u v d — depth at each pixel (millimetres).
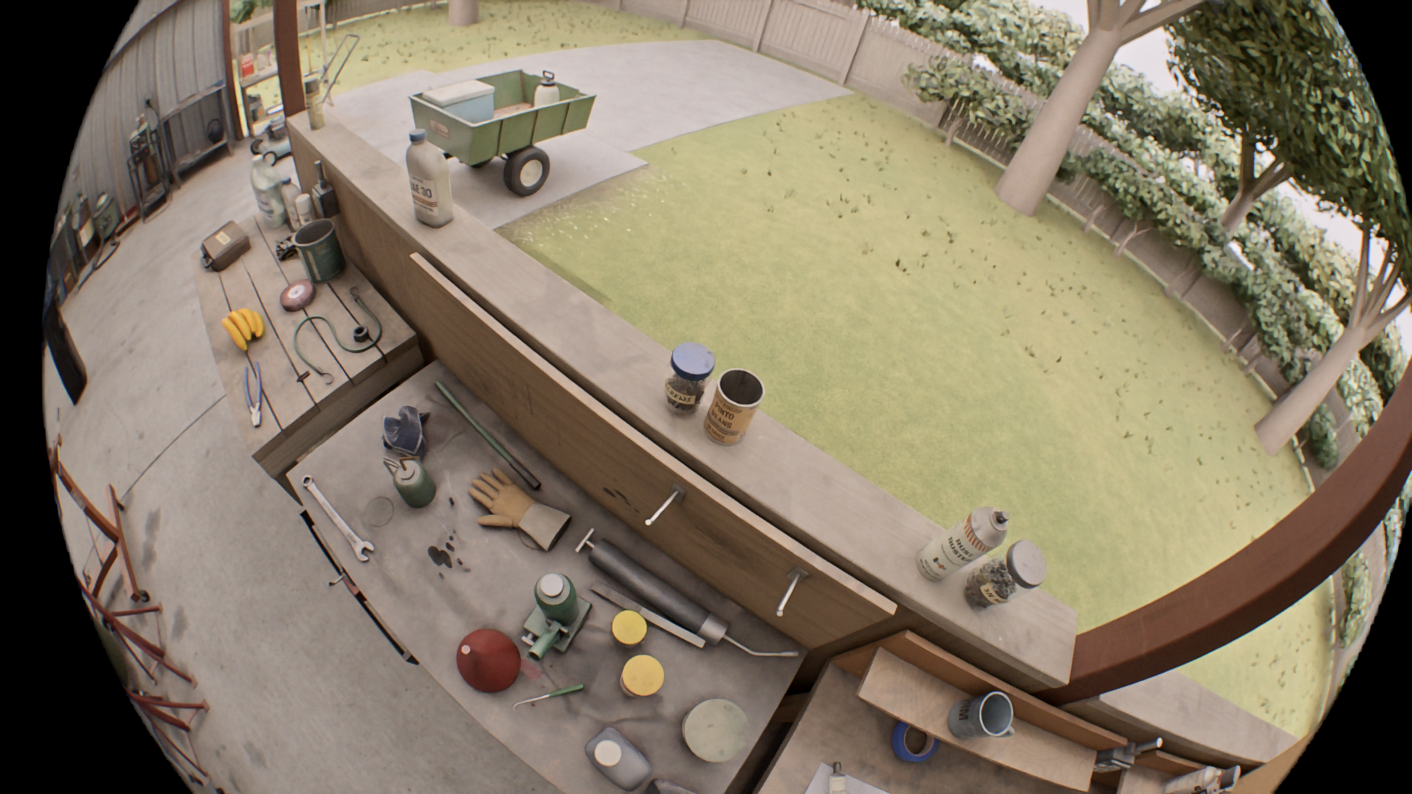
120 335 1258
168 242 1893
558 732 648
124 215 1629
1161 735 490
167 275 1729
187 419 1318
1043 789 669
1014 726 626
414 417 952
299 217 1238
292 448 886
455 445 982
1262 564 309
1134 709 519
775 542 675
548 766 598
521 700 669
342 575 739
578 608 786
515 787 1026
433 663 658
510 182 3023
